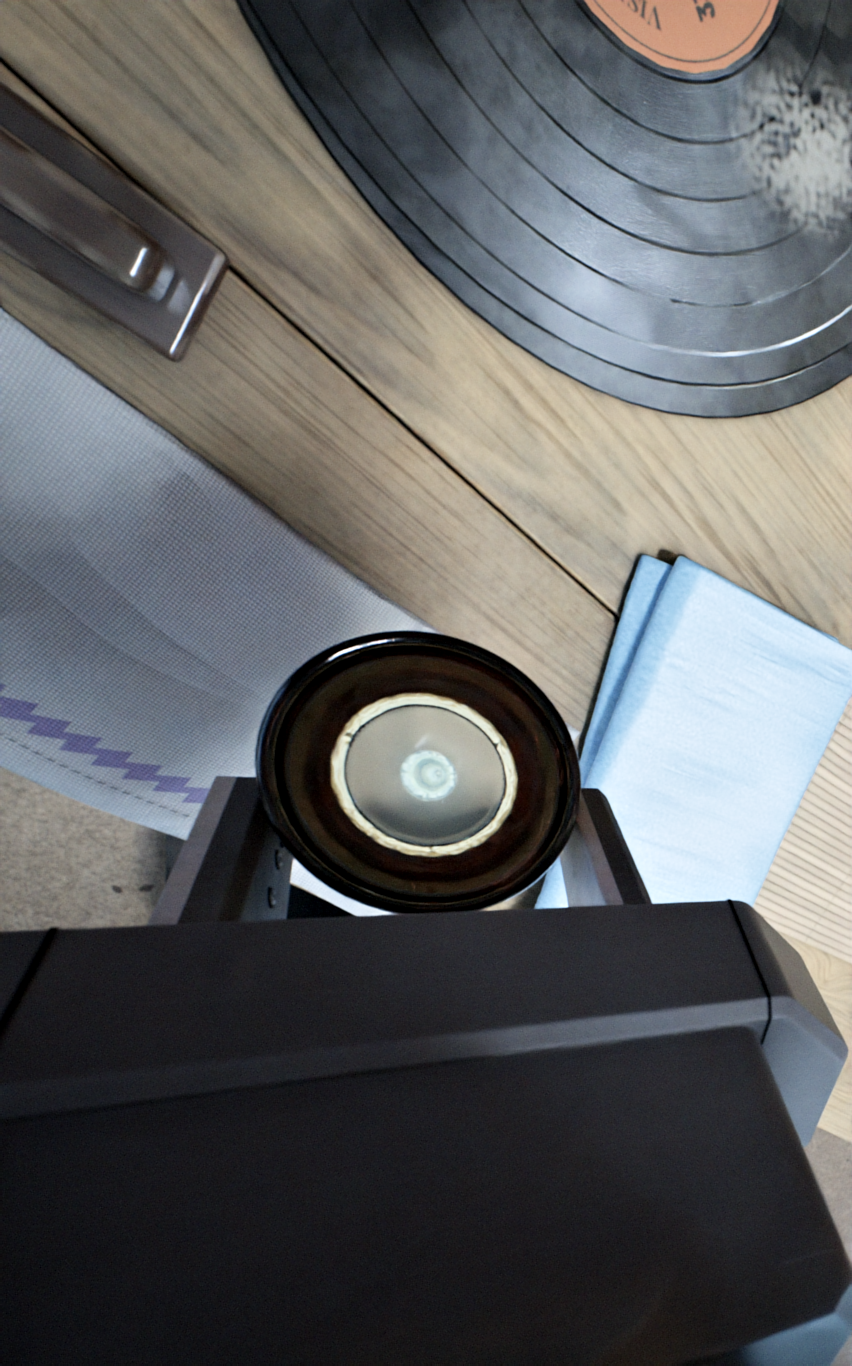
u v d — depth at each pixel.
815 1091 0.122
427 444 0.301
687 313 0.317
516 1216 0.073
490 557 0.325
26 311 0.238
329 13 0.238
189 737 0.301
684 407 0.333
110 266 0.217
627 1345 0.064
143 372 0.255
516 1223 0.073
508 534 0.325
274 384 0.271
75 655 0.275
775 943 0.120
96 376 0.251
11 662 0.268
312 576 0.298
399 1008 0.085
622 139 0.284
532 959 0.097
